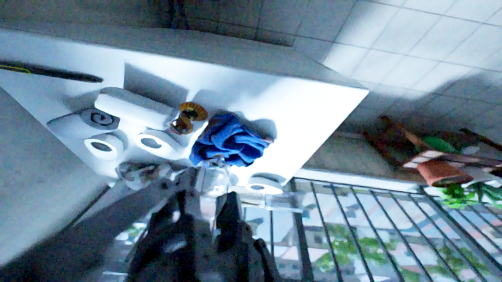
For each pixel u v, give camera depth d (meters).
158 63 0.205
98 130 0.249
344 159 0.977
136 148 0.358
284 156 0.339
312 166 0.862
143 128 0.304
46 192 0.438
